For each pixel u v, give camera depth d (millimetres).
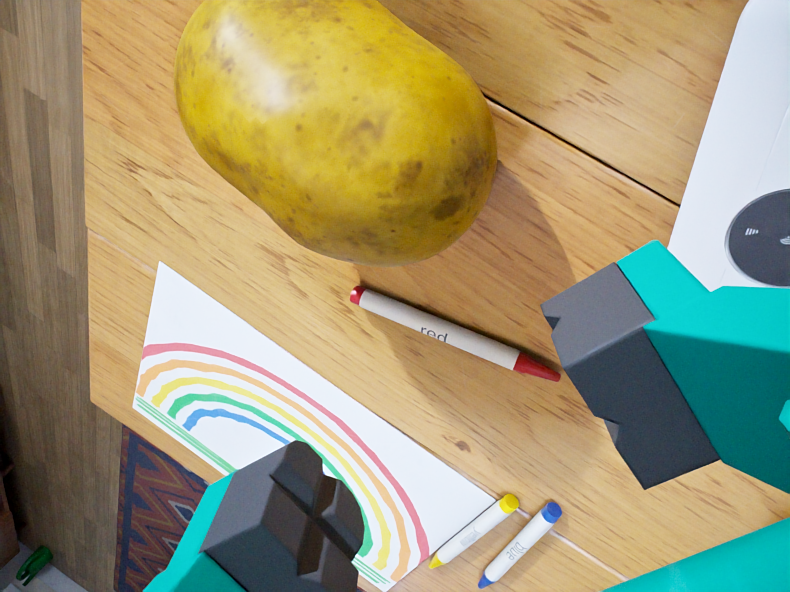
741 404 50
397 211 153
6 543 3102
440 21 190
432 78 151
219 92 153
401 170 148
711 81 167
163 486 2280
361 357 289
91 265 346
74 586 3507
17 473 2938
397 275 252
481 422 277
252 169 155
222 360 338
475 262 232
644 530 269
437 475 310
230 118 151
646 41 169
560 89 185
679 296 55
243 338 319
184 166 272
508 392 260
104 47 255
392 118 146
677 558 269
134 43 247
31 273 1874
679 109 174
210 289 311
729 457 58
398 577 382
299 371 313
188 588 68
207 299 315
